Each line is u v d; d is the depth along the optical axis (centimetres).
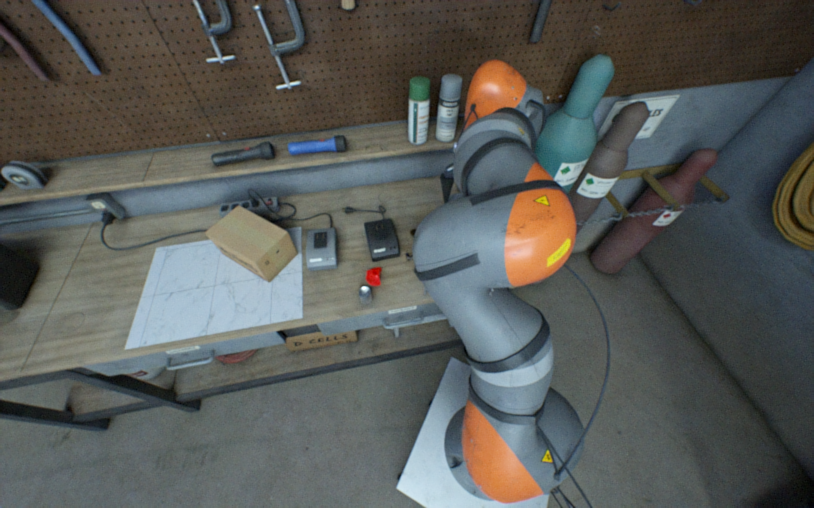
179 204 126.3
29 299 105.0
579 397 173.0
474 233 38.9
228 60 87.5
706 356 186.0
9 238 119.9
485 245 38.3
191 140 103.7
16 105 86.3
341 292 106.6
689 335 193.5
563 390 175.1
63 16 73.9
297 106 101.5
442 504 82.9
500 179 44.4
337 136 103.3
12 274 101.9
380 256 111.6
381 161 128.7
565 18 95.9
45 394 173.8
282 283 108.4
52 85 84.3
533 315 47.4
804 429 150.5
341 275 110.4
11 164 90.4
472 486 80.9
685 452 158.3
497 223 38.0
